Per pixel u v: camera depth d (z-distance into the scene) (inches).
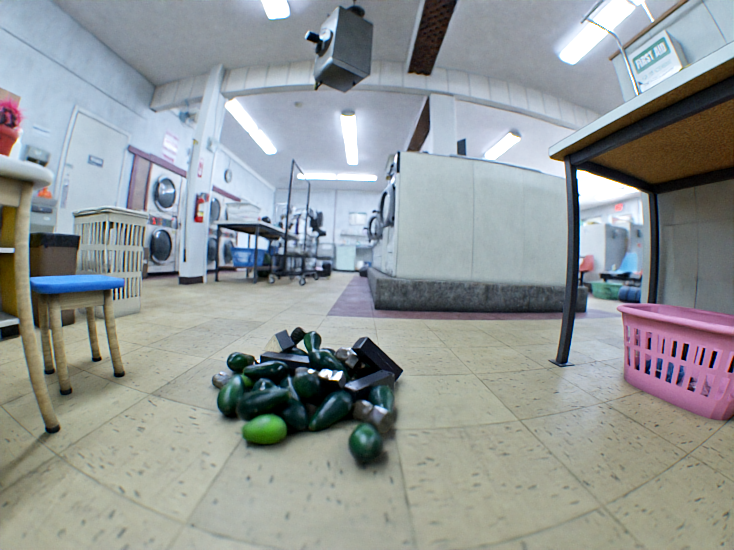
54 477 6.57
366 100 151.35
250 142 211.97
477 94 117.47
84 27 47.53
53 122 54.44
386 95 144.49
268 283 146.12
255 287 122.25
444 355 40.57
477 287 81.21
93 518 5.91
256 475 13.71
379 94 143.81
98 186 90.43
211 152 120.50
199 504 10.12
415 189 82.14
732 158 13.76
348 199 379.57
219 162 213.54
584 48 71.57
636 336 27.55
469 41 93.05
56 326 14.74
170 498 9.77
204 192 115.46
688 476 7.27
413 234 82.79
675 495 6.61
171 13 64.30
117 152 98.48
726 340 10.84
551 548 7.44
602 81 89.88
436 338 50.62
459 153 140.88
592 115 118.57
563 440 16.59
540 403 23.45
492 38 87.66
